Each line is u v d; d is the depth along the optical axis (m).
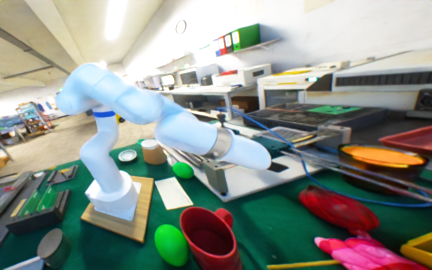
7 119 4.420
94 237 0.318
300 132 0.410
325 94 0.598
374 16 0.899
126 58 6.619
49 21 1.852
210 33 2.018
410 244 0.180
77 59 4.001
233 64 1.908
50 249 0.275
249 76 1.465
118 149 0.740
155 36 3.412
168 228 0.258
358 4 0.929
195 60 2.532
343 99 0.559
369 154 0.261
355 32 0.983
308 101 0.658
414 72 0.413
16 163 2.484
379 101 0.488
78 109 0.265
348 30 1.005
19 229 0.368
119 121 3.328
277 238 0.237
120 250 0.280
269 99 1.370
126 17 2.879
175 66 3.196
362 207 0.212
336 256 0.193
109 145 0.363
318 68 1.020
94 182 0.419
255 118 0.636
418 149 0.339
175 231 0.252
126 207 0.346
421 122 0.432
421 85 0.413
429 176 0.267
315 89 0.619
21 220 0.362
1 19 1.978
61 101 0.260
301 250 0.216
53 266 0.275
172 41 2.895
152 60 4.153
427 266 0.169
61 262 0.280
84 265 0.271
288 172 0.341
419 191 0.249
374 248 0.187
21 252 0.328
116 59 6.809
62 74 6.982
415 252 0.172
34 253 0.318
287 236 0.236
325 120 0.516
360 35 0.971
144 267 0.245
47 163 2.126
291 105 0.679
